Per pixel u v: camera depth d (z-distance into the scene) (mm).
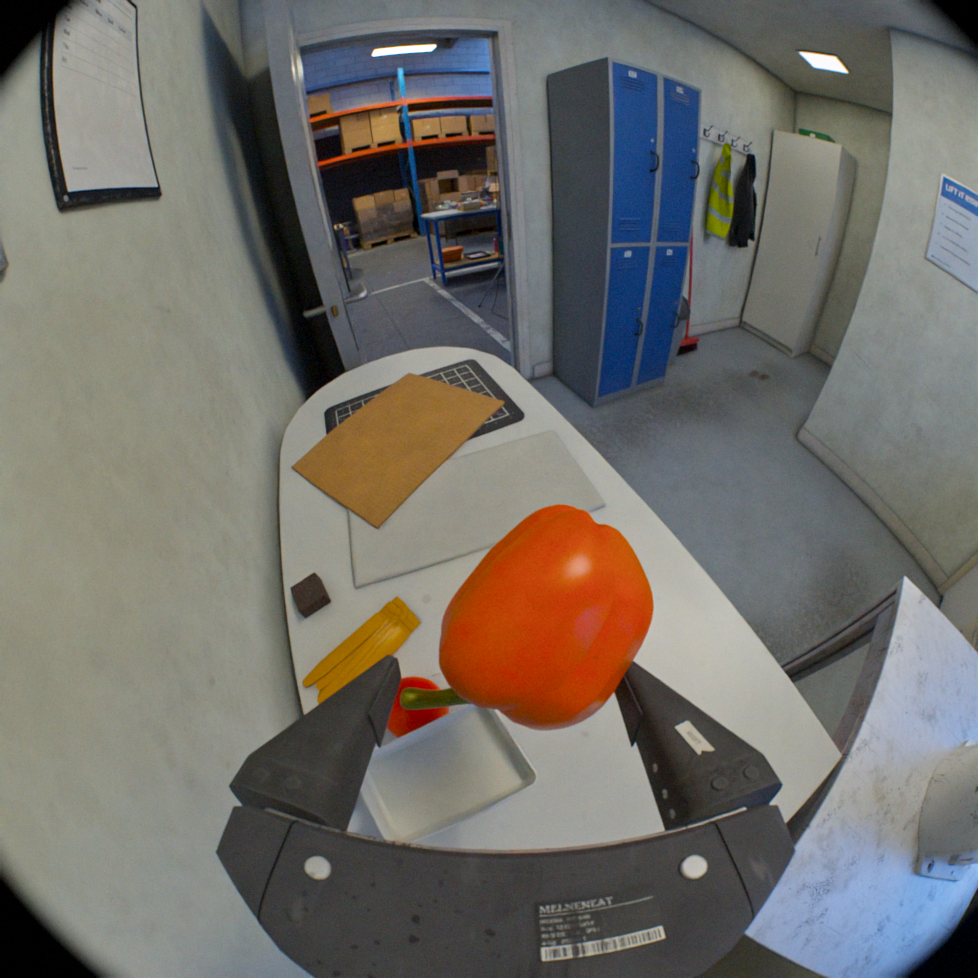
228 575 280
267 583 359
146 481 193
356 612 344
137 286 198
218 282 424
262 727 215
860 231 1524
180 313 291
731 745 72
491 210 3431
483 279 3919
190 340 313
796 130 1456
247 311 568
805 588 1156
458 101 5160
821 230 1637
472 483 452
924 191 446
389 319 3264
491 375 631
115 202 137
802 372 2309
